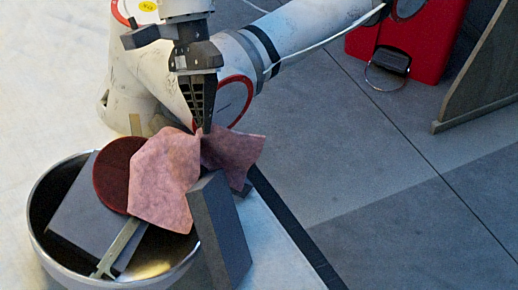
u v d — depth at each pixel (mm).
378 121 2750
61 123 1656
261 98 2829
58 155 1597
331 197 2521
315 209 2489
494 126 2726
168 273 1287
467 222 2437
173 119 1635
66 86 1730
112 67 1602
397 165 2610
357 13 1568
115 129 1639
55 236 1367
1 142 1619
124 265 1359
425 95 2837
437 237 2401
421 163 2614
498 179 2557
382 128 2727
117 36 1553
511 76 2713
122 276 1380
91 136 1632
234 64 1463
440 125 2685
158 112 1626
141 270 1387
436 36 2754
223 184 1387
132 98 1603
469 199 2502
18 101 1698
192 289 1383
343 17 1555
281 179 2575
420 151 2651
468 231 2413
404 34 2837
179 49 1367
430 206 2487
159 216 1392
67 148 1610
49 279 1398
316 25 1534
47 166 1577
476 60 2577
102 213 1393
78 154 1461
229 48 1475
